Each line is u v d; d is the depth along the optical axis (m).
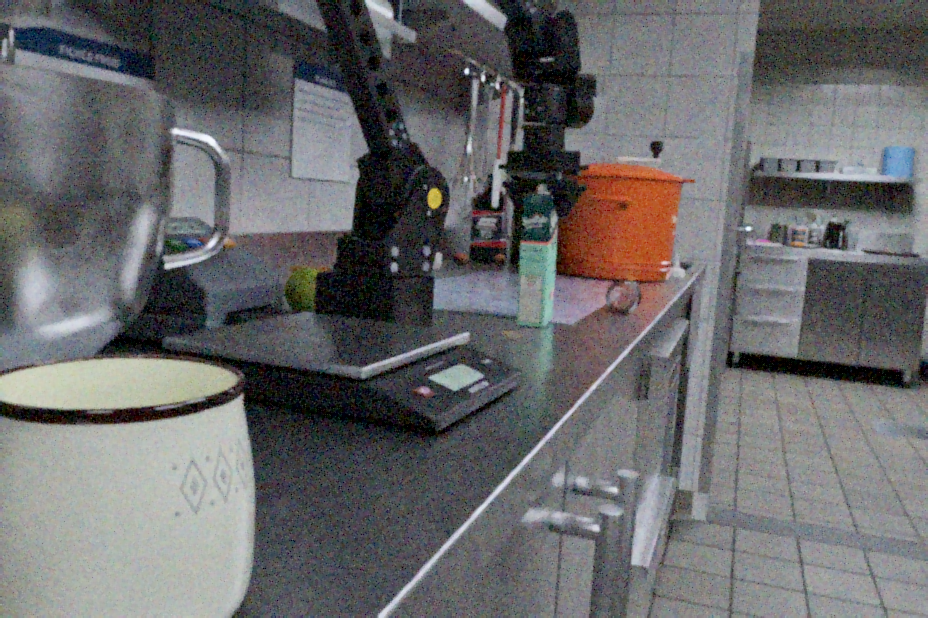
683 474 2.764
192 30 1.104
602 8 2.696
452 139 2.088
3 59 0.421
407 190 0.813
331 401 0.559
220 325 0.757
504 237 2.125
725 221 2.638
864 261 5.220
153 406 0.249
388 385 0.555
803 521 2.816
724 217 2.638
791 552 2.546
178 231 0.808
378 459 0.483
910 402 4.866
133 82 1.005
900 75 5.670
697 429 2.736
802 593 2.269
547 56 1.022
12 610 0.242
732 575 2.358
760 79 5.957
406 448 0.507
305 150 1.405
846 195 5.853
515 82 2.046
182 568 0.256
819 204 5.915
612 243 1.791
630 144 2.711
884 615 2.172
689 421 2.740
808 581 2.347
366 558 0.350
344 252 0.822
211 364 0.316
